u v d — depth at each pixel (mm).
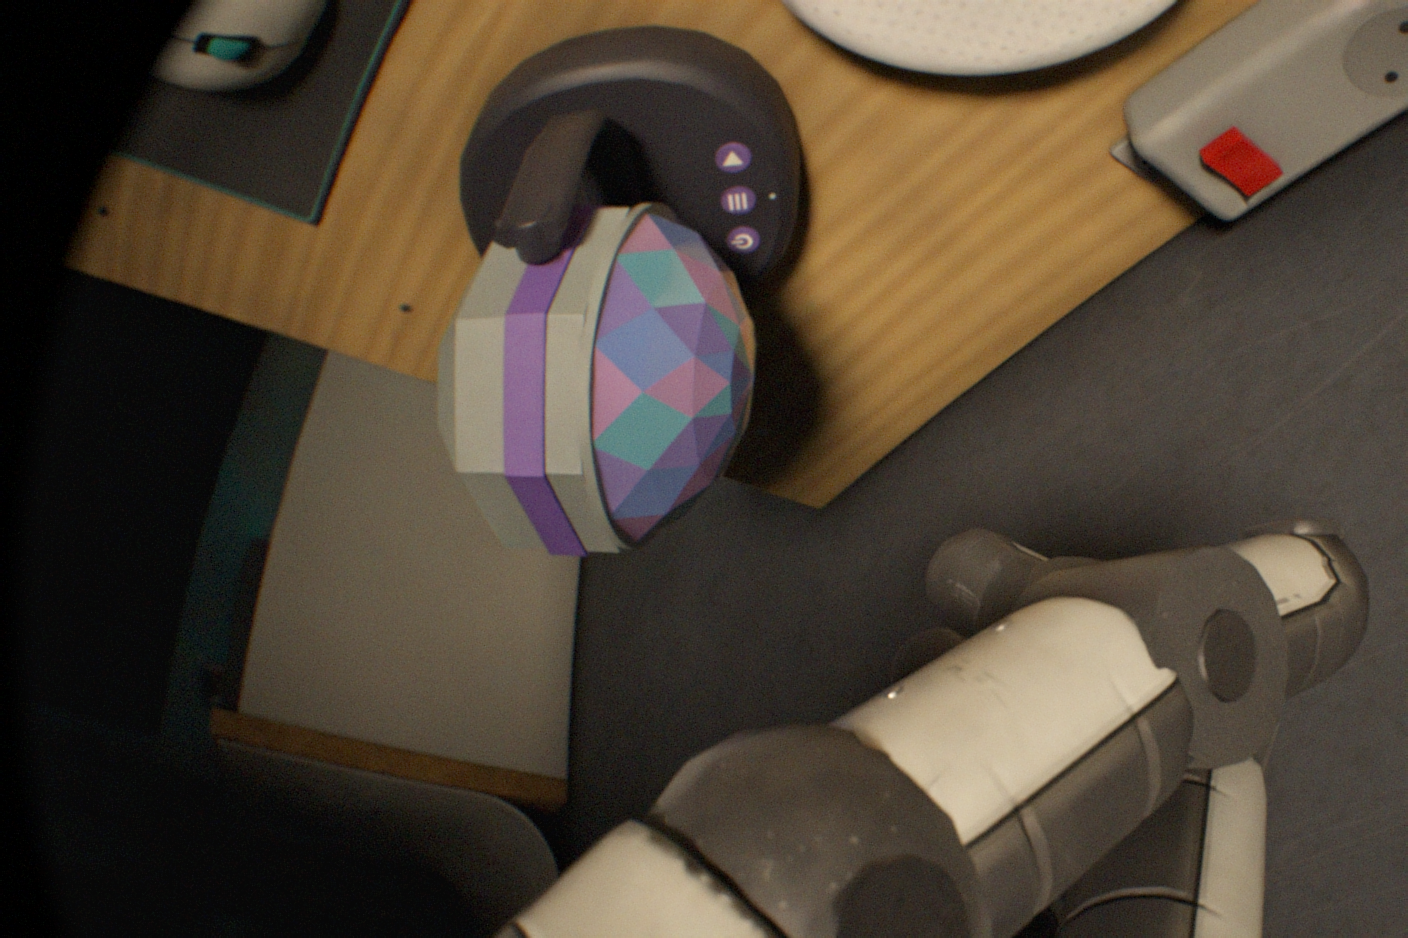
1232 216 329
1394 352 303
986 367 439
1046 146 326
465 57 228
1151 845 110
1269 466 329
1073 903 109
